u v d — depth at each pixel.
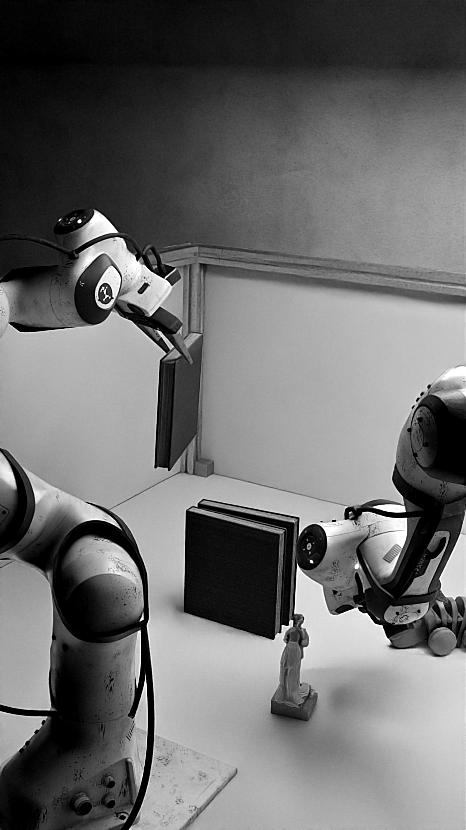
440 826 1.312
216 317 2.414
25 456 1.996
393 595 1.348
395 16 2.080
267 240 2.359
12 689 1.583
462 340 2.111
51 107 2.568
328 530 1.430
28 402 1.974
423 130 2.111
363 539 1.417
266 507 2.334
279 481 2.440
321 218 2.277
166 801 1.325
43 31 2.521
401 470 1.265
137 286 1.568
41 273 1.505
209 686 1.610
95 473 2.218
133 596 1.144
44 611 1.827
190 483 2.465
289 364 2.343
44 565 1.239
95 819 1.273
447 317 2.116
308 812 1.330
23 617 1.804
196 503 2.344
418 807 1.346
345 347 2.257
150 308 1.550
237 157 2.342
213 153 2.371
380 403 2.247
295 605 1.880
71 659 1.217
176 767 1.394
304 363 2.321
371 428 2.274
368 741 1.483
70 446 2.120
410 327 2.164
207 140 2.370
